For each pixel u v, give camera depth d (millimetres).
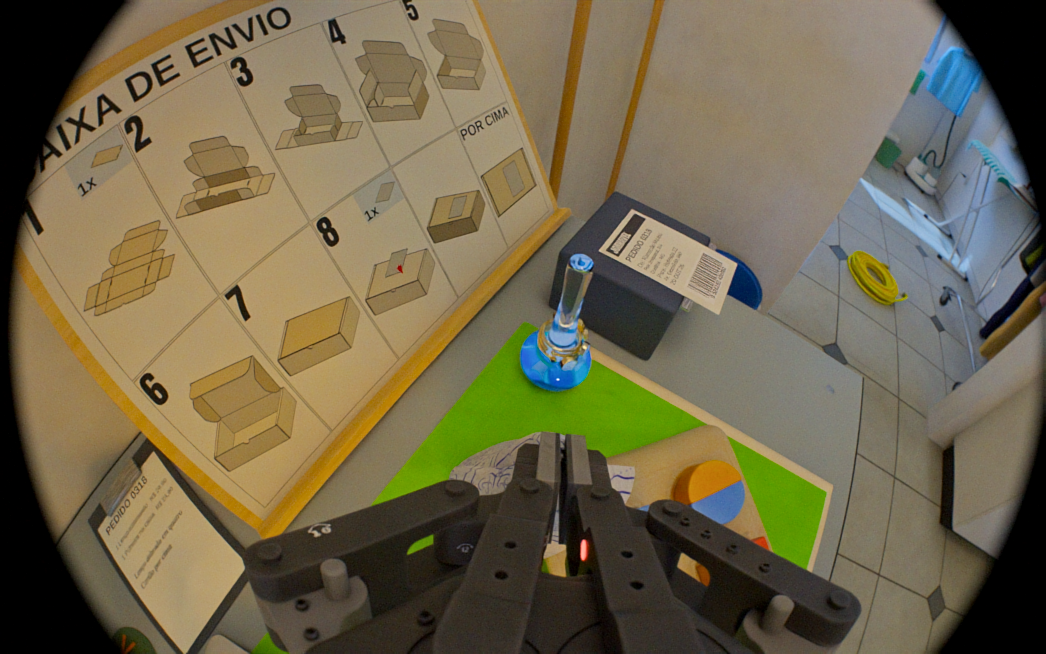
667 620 53
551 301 403
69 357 195
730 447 318
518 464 127
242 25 189
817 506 308
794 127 962
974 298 1933
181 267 198
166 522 240
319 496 284
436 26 310
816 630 56
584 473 117
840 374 400
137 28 141
